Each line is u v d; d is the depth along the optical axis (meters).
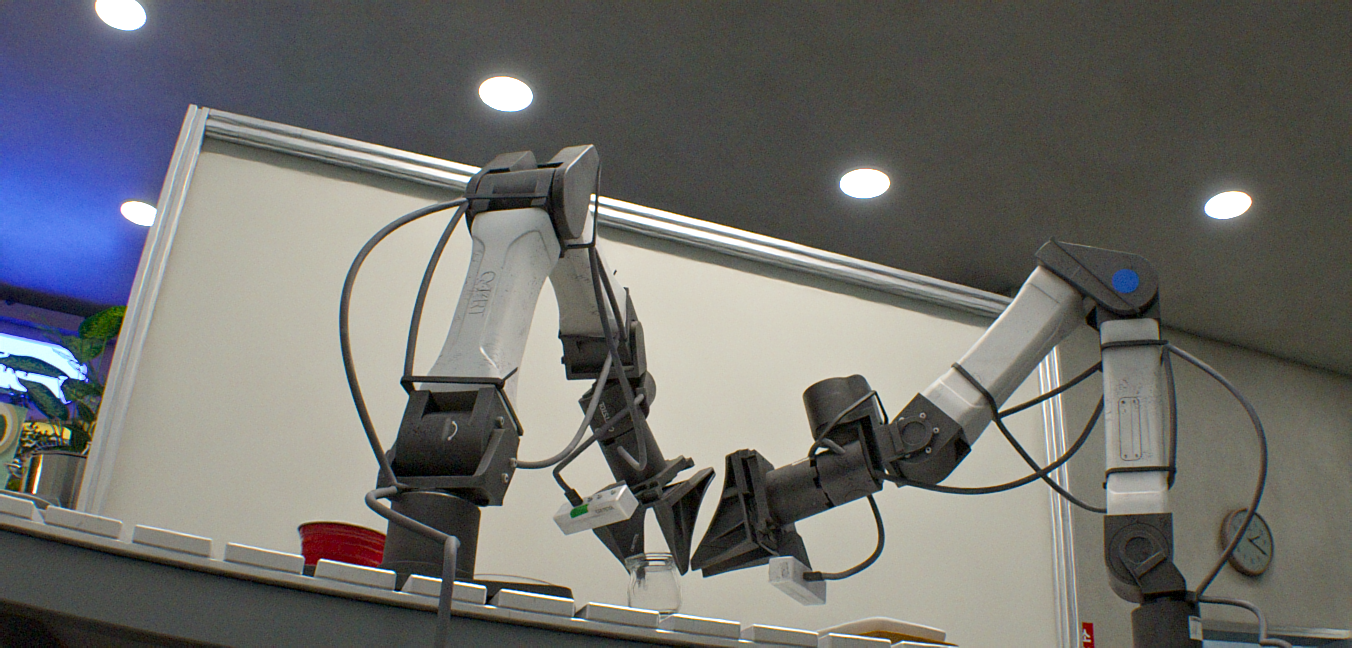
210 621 0.636
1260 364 4.780
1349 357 4.812
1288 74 3.185
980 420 1.103
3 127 3.757
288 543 1.351
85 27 3.277
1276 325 4.588
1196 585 4.144
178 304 1.423
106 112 3.679
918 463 1.079
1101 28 3.107
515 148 3.806
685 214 4.116
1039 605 1.685
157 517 1.305
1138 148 3.590
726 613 1.510
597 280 1.003
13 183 4.094
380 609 0.676
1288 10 2.943
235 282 1.464
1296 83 3.216
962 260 4.288
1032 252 4.206
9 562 0.605
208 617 0.637
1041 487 1.778
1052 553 1.728
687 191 3.985
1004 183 3.825
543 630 0.706
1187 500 4.302
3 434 1.966
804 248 1.772
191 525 1.317
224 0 3.179
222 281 1.458
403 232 1.581
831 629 0.959
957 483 1.725
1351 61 3.091
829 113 3.553
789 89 3.460
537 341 1.583
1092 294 1.073
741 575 1.541
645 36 3.280
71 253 4.581
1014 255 4.233
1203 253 4.126
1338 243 3.985
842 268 1.781
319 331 1.478
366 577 0.671
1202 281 4.309
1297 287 4.296
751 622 1.517
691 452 1.593
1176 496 4.291
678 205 4.067
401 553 0.736
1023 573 1.699
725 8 3.157
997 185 3.838
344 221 1.556
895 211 4.021
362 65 3.442
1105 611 3.953
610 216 1.675
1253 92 3.279
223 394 1.398
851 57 3.310
